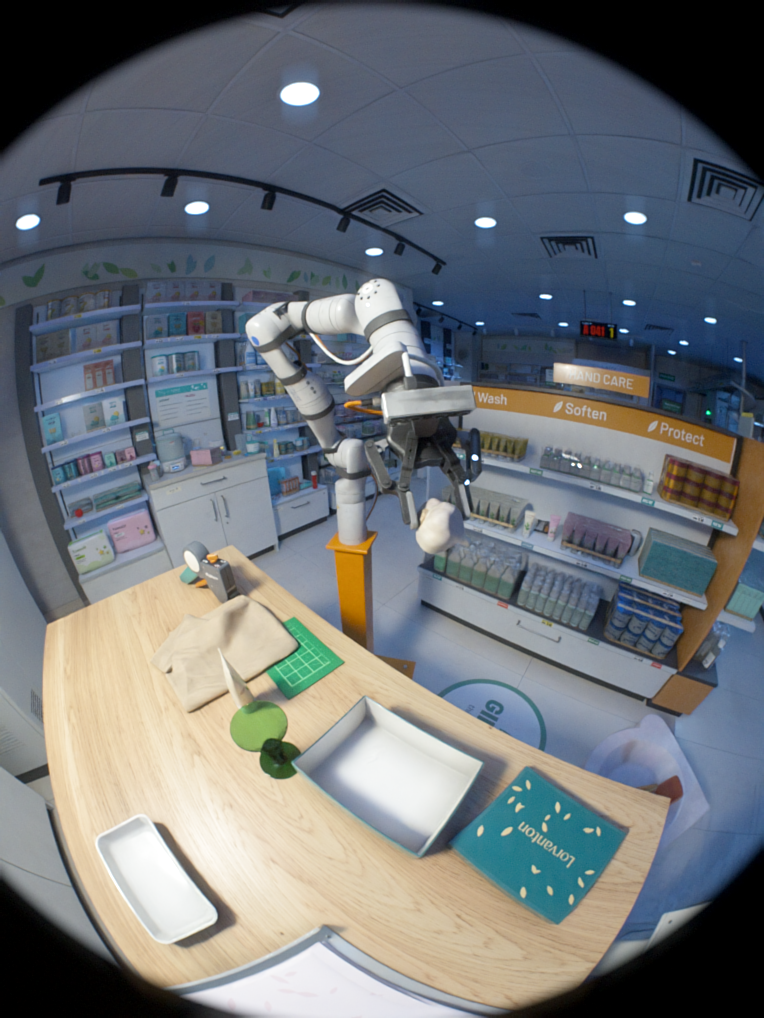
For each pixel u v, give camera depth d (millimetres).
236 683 378
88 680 405
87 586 1502
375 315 352
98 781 225
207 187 959
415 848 223
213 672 489
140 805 221
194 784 285
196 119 357
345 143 786
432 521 288
